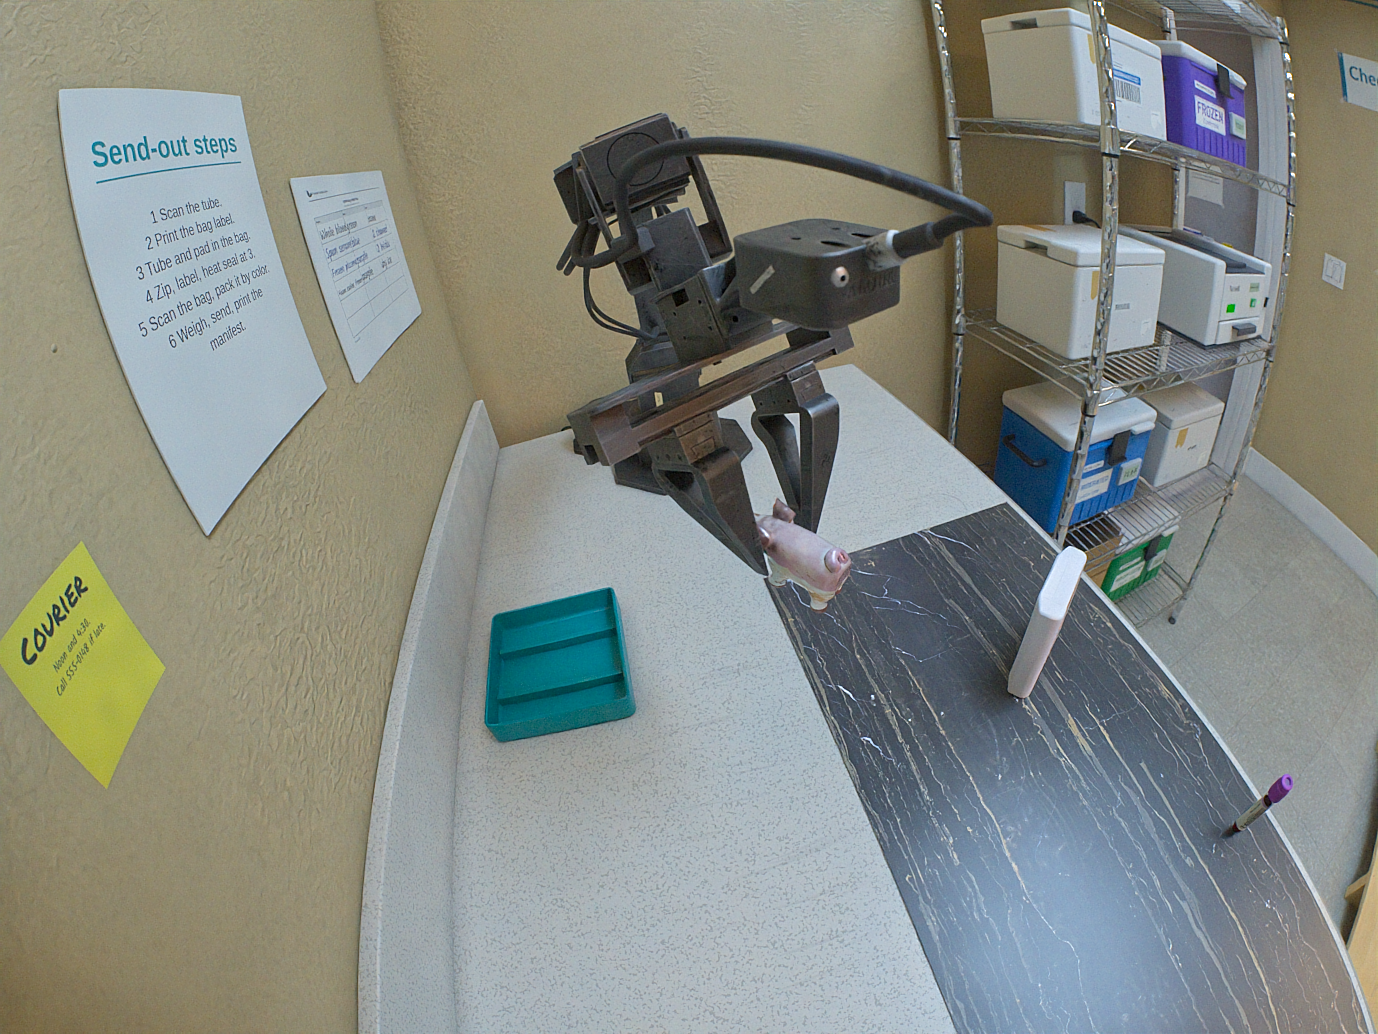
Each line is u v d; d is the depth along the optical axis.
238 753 0.209
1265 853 0.190
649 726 0.468
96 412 0.152
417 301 0.690
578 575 0.653
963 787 0.358
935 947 0.262
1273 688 0.938
